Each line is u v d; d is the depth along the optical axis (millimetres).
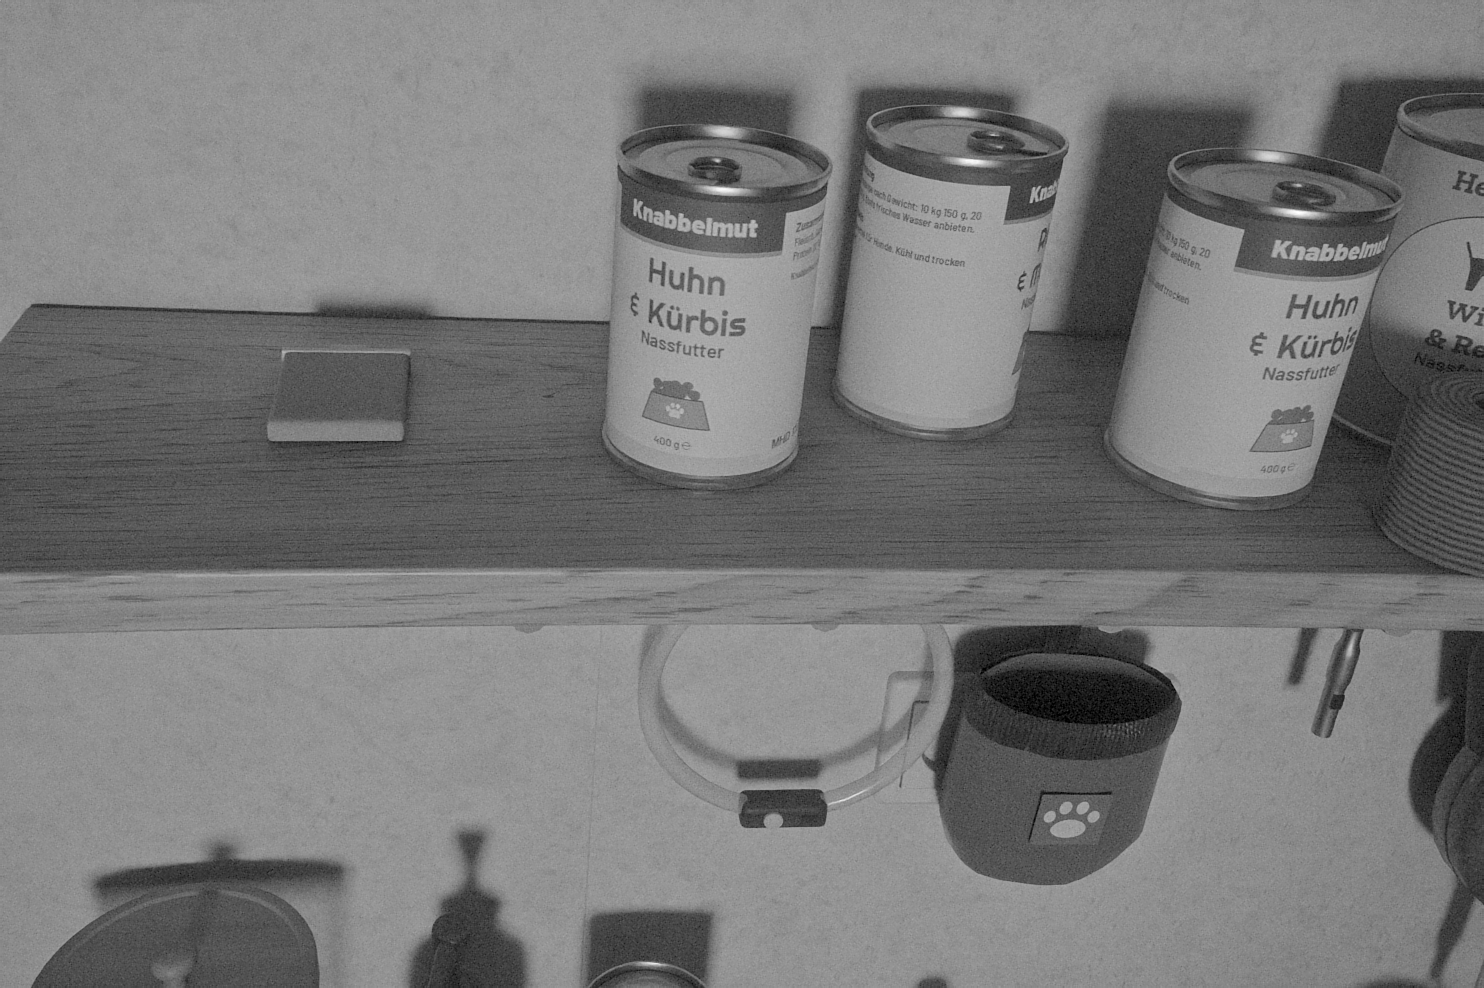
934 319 534
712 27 585
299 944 701
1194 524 512
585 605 462
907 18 593
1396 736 798
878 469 531
